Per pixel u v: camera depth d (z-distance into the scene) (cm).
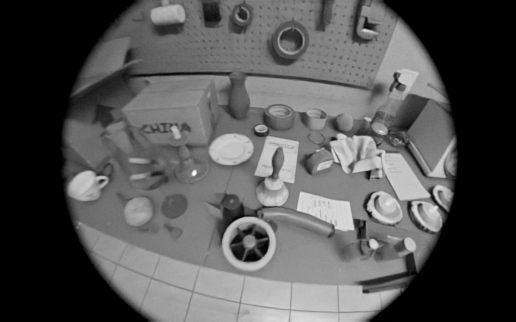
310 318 76.3
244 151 50.2
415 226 33.6
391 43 42.9
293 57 48.3
